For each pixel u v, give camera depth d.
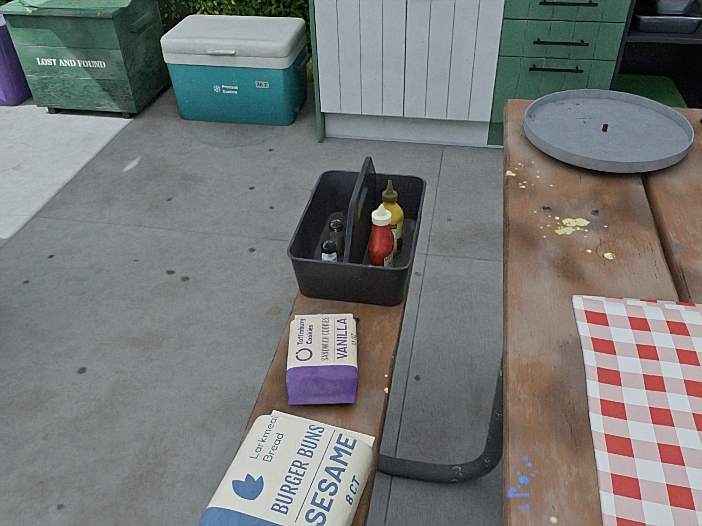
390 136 2.801
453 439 1.570
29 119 3.099
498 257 2.135
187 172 2.647
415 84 2.558
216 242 2.250
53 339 1.889
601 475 0.642
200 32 2.856
